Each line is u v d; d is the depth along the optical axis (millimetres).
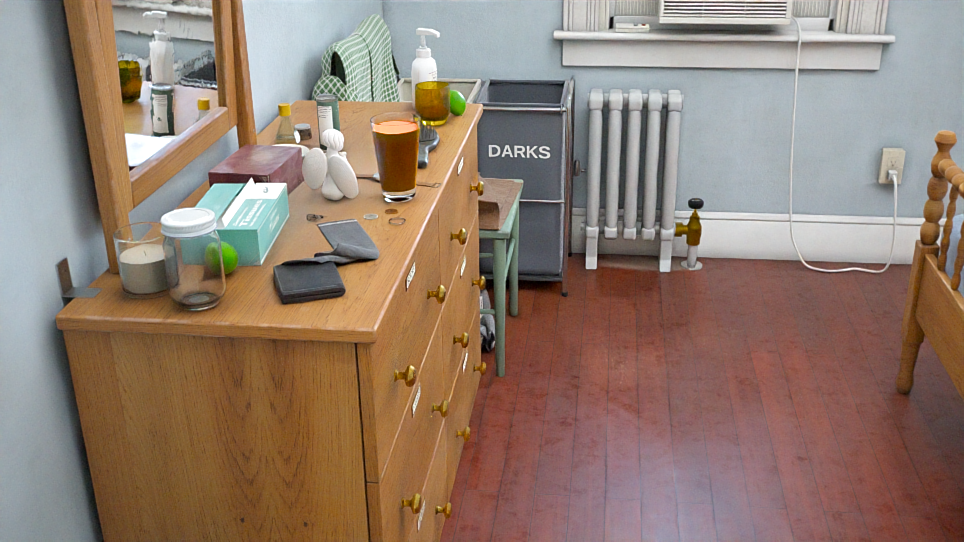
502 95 3588
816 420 2765
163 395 1523
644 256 3792
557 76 3591
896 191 3496
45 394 1496
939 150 2617
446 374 2169
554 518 2398
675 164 3510
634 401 2866
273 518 1590
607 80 3576
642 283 3576
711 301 3439
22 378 1435
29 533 1467
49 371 1504
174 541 1631
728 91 3542
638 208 3747
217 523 1606
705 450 2643
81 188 1576
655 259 3765
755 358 3080
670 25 3514
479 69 3614
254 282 1567
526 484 2520
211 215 1454
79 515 1607
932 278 2640
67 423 1560
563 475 2552
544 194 3372
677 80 3548
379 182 1982
